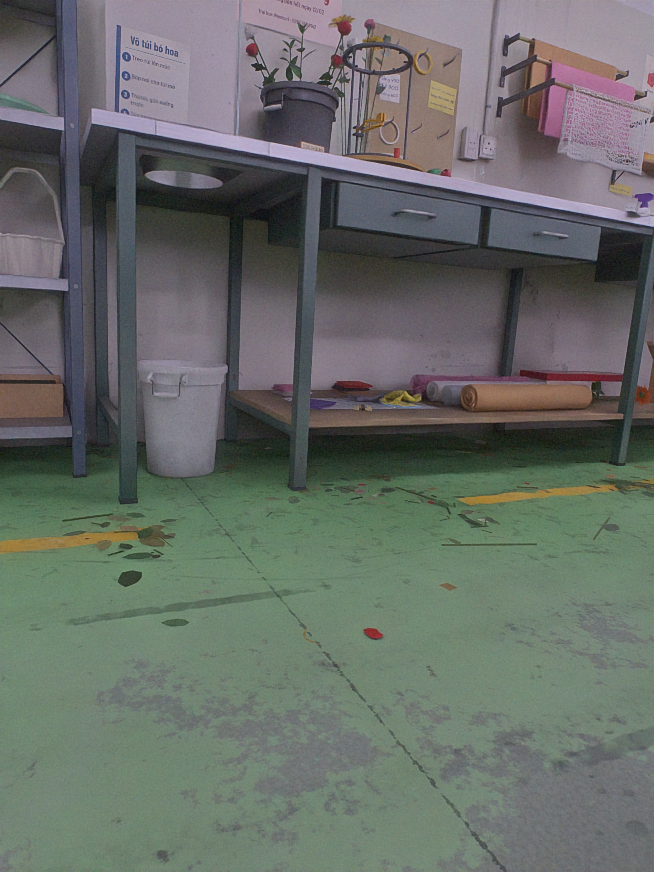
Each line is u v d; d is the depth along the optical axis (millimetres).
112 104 1725
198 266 2162
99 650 849
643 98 2913
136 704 737
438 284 2620
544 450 2489
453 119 2471
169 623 930
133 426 1462
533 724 744
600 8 2704
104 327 2007
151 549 1218
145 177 1682
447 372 2734
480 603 1064
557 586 1155
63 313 1983
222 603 1008
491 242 1807
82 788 604
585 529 1505
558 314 2957
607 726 748
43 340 1992
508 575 1193
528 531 1464
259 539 1307
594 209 1940
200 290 2182
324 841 559
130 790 605
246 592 1053
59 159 1887
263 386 2361
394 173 1609
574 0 2635
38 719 701
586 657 906
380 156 1633
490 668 861
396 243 1837
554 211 1902
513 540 1395
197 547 1242
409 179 1632
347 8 2211
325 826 576
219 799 600
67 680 777
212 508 1497
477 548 1330
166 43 1753
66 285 1591
